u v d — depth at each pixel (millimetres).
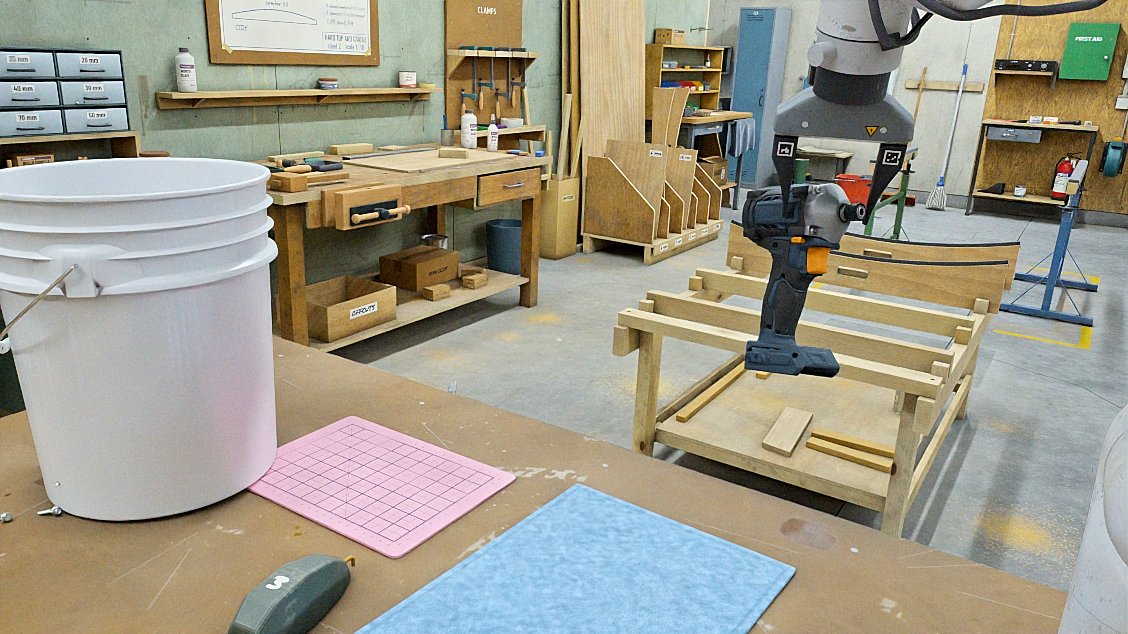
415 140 4540
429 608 802
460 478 1046
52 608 789
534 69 5324
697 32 7197
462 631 772
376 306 3528
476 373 3518
